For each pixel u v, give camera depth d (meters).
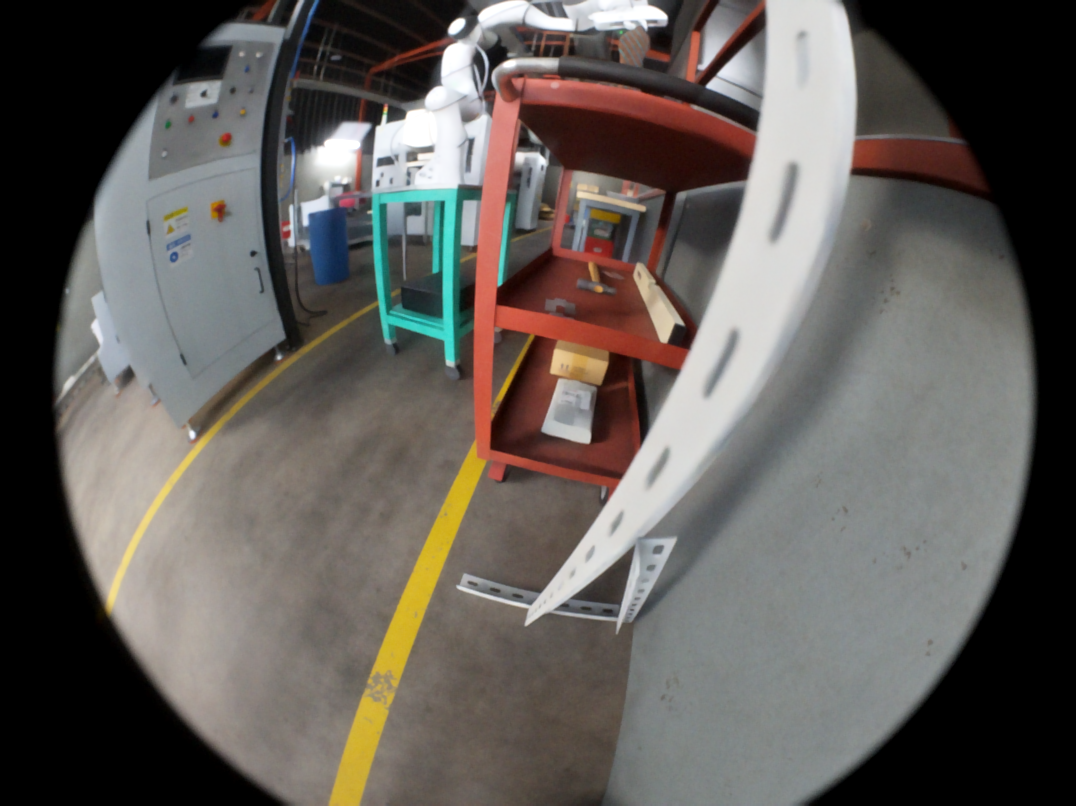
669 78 0.134
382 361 1.085
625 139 0.318
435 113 0.560
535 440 0.713
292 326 0.999
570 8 0.243
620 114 0.220
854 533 0.118
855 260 0.150
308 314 1.366
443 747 0.190
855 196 0.123
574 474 0.620
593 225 3.859
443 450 0.789
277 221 0.690
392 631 0.375
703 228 0.605
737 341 0.086
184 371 0.424
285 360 0.979
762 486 0.277
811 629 0.109
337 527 0.523
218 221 0.386
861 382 0.151
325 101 2.940
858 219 0.130
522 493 0.721
